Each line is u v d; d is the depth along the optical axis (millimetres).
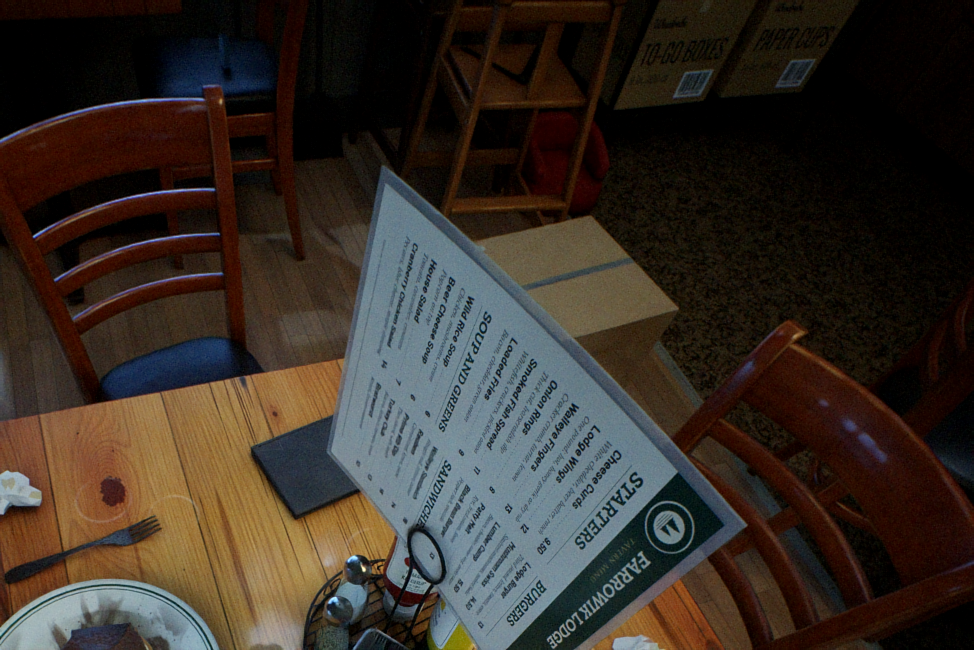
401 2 1927
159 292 1154
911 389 1321
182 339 1912
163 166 1014
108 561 692
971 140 2398
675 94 2296
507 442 354
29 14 1270
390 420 446
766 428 1903
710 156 2563
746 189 2473
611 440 291
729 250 2289
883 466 765
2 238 2007
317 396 821
